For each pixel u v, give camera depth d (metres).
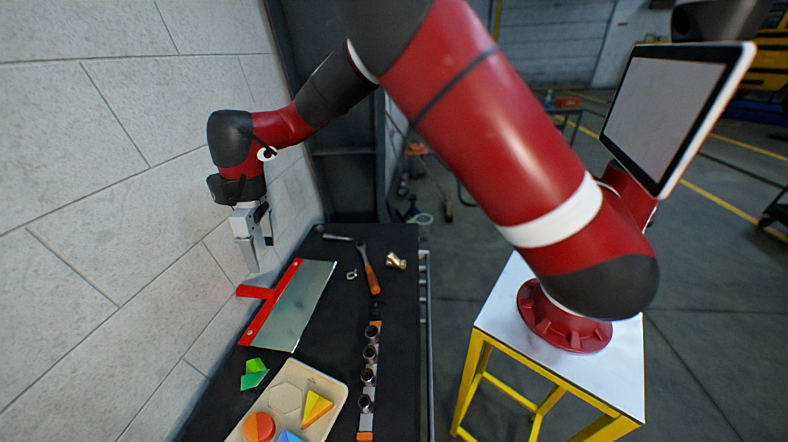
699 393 1.191
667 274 1.829
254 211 0.531
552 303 0.519
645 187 0.297
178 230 0.545
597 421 0.498
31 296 0.329
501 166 0.207
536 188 0.207
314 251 0.876
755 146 3.829
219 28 0.638
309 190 1.153
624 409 0.415
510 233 0.251
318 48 0.910
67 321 0.367
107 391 0.415
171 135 0.526
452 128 0.209
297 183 1.047
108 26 0.408
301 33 0.887
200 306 0.600
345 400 0.479
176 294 0.541
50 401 0.345
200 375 0.598
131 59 0.445
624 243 0.227
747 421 1.077
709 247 2.027
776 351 1.309
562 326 0.518
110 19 0.410
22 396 0.318
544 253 0.239
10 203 0.310
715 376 1.244
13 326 0.312
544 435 1.119
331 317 0.646
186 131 0.559
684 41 0.274
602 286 0.236
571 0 8.126
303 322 0.627
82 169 0.383
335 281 0.751
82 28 0.374
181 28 0.537
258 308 0.811
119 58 0.427
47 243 0.346
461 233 2.432
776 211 2.054
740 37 0.233
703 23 0.241
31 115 0.326
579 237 0.218
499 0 5.900
